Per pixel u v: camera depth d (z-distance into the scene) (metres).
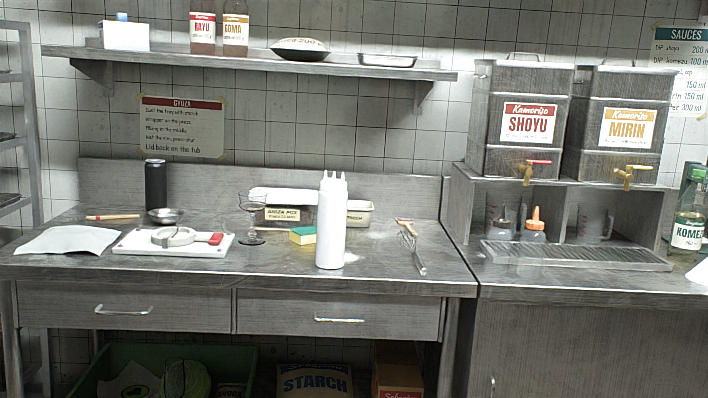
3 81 1.674
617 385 1.530
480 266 1.554
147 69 1.866
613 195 1.989
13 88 1.865
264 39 1.857
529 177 1.642
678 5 1.881
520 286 1.438
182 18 1.834
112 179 1.913
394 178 1.947
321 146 1.943
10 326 1.443
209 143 1.926
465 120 1.941
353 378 2.038
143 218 1.797
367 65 1.685
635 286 1.481
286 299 1.436
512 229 1.926
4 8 1.809
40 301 1.414
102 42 1.622
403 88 1.909
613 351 1.506
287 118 1.918
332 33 1.861
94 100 1.882
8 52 1.839
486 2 1.856
